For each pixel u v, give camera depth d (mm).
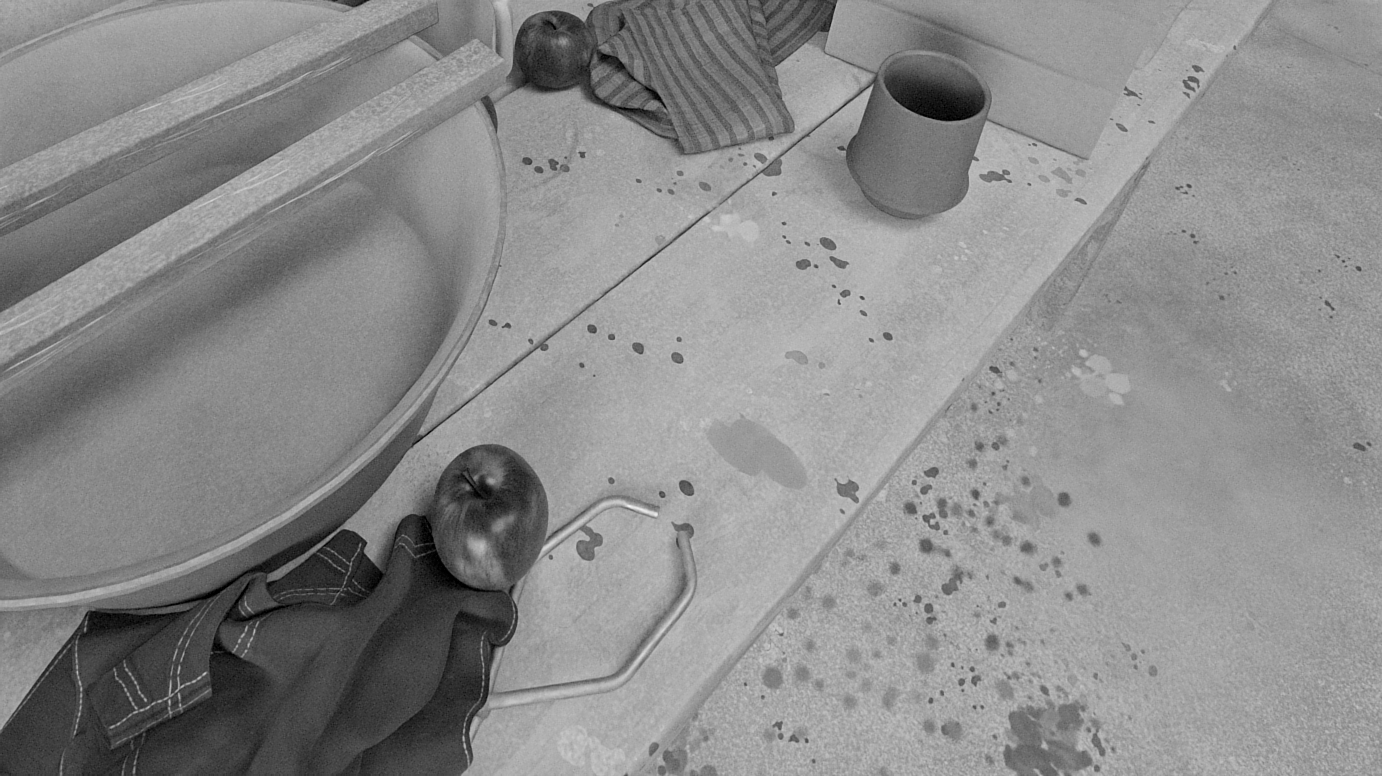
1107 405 1244
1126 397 1253
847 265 666
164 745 411
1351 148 1619
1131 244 1456
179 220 494
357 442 557
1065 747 945
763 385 592
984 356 610
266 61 596
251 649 437
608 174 734
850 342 617
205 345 608
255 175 519
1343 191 1540
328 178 530
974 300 642
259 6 688
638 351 612
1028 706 974
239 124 719
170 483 537
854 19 815
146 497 530
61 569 499
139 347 606
